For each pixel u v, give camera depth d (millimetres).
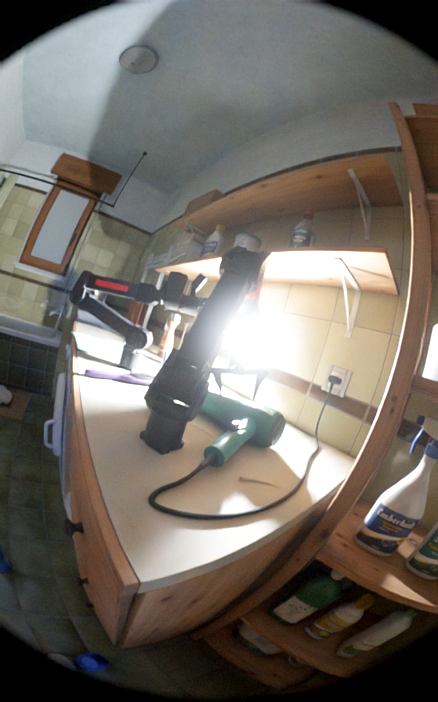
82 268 2257
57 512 701
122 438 301
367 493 423
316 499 278
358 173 455
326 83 535
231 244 1157
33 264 1926
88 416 317
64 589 309
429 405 371
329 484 332
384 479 403
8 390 1341
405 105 337
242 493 264
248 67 578
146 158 1838
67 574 394
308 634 164
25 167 1342
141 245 2623
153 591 105
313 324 695
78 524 220
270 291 871
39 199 1648
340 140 691
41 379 1678
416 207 231
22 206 1538
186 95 914
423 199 217
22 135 995
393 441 421
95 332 1088
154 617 128
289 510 242
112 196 2202
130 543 131
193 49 441
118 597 100
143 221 2547
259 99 862
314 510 291
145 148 1656
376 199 520
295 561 253
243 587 269
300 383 685
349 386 559
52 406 1629
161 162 1894
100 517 146
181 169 1984
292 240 668
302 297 749
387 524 223
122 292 644
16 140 960
